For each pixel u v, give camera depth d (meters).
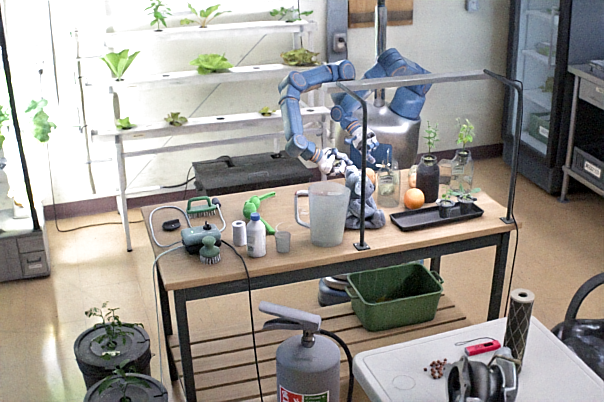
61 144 4.409
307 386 2.283
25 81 4.183
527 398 1.885
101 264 4.061
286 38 4.597
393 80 2.604
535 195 4.824
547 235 4.310
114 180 4.612
